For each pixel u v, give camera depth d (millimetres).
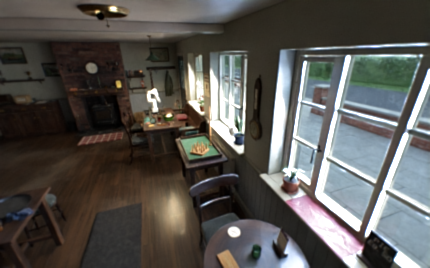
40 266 2016
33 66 5113
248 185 2425
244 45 2017
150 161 3965
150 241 2260
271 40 1589
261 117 1908
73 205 2829
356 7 944
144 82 6148
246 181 2466
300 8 1262
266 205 2064
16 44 4855
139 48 5768
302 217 1433
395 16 807
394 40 822
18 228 1566
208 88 3427
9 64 4943
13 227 1576
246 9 1644
